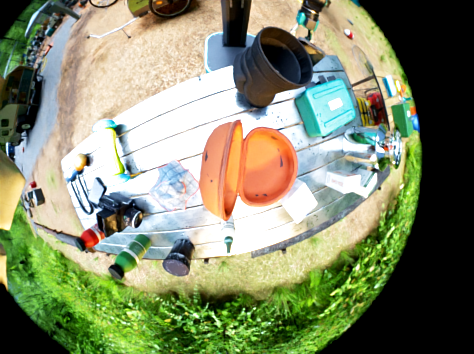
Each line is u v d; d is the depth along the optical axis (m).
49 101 1.687
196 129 0.367
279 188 0.307
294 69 0.170
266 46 0.178
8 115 0.988
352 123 0.242
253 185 0.344
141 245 0.399
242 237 0.377
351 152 0.227
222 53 0.735
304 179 0.315
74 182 0.529
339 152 0.273
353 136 0.212
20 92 1.149
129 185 0.438
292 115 0.304
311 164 0.306
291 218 0.335
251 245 0.372
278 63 0.199
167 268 0.325
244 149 0.293
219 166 0.173
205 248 0.408
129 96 1.201
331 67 0.233
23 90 1.237
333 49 0.622
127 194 0.445
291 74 0.181
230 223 0.321
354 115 0.189
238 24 0.491
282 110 0.309
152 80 1.130
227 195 0.306
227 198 0.302
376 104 0.352
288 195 0.305
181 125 0.374
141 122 0.400
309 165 0.308
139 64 1.139
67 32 1.487
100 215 0.319
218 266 1.138
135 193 0.436
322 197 0.303
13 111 1.106
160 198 0.368
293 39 0.127
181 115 0.371
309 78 0.135
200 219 0.397
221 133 0.193
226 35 0.612
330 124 0.219
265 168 0.332
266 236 0.359
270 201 0.293
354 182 0.192
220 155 0.175
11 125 1.315
